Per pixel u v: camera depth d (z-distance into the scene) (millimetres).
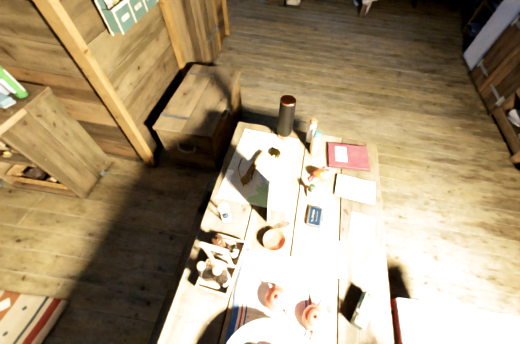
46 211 1834
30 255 1652
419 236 1891
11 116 1334
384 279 969
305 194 1169
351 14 4047
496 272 1776
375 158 1322
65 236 1733
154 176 2055
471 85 3086
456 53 3515
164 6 1889
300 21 3800
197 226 1367
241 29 3548
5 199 1865
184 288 908
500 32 2867
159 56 1987
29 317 1455
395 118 2653
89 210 1851
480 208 2068
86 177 1874
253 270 958
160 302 1536
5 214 1800
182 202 1936
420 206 2044
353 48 3433
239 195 1144
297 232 1059
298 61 3166
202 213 1413
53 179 1804
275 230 1031
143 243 1736
